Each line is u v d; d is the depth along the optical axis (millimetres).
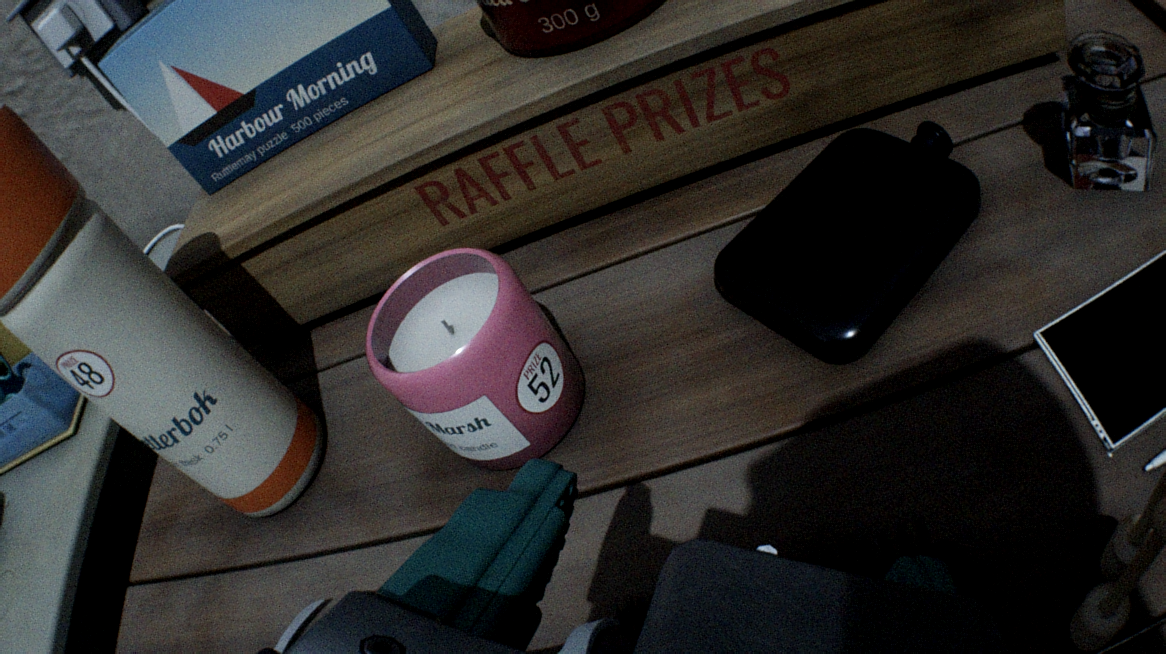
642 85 387
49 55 639
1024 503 245
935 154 347
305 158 472
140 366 331
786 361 340
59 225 287
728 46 370
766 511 298
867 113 418
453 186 431
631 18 388
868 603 54
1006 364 284
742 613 50
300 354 512
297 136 492
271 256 463
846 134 382
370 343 343
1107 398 248
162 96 452
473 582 102
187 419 357
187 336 354
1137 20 359
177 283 468
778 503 298
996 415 273
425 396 320
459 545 111
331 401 465
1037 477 248
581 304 422
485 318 348
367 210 440
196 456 371
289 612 370
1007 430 267
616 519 328
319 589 372
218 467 381
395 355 359
